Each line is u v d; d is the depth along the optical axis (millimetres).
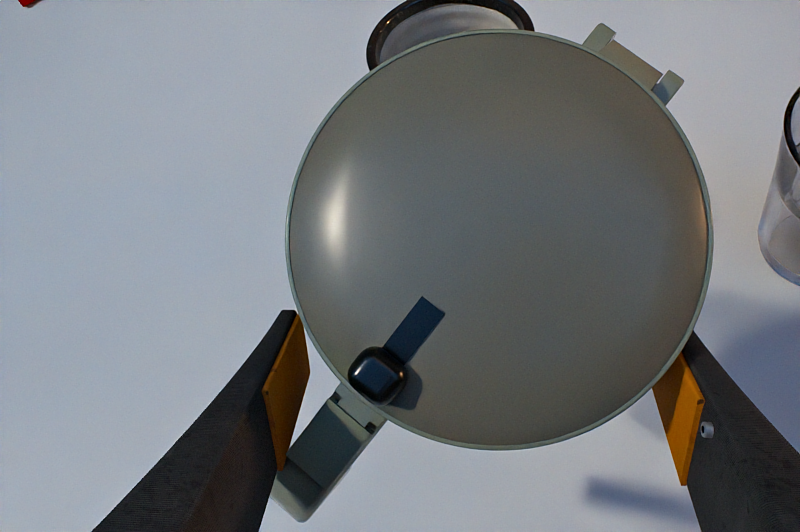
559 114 121
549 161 119
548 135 120
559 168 119
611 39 141
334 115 130
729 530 104
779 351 321
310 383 351
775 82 403
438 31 340
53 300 407
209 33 515
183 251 410
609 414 120
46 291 411
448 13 332
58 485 345
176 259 408
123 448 349
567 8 465
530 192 119
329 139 128
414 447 325
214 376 362
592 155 119
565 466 309
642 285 117
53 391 374
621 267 117
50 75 520
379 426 137
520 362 118
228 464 108
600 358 117
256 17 516
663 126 123
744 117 394
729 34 429
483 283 118
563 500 302
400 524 308
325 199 126
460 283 119
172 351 375
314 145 130
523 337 117
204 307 386
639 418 315
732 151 383
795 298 333
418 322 119
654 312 118
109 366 376
